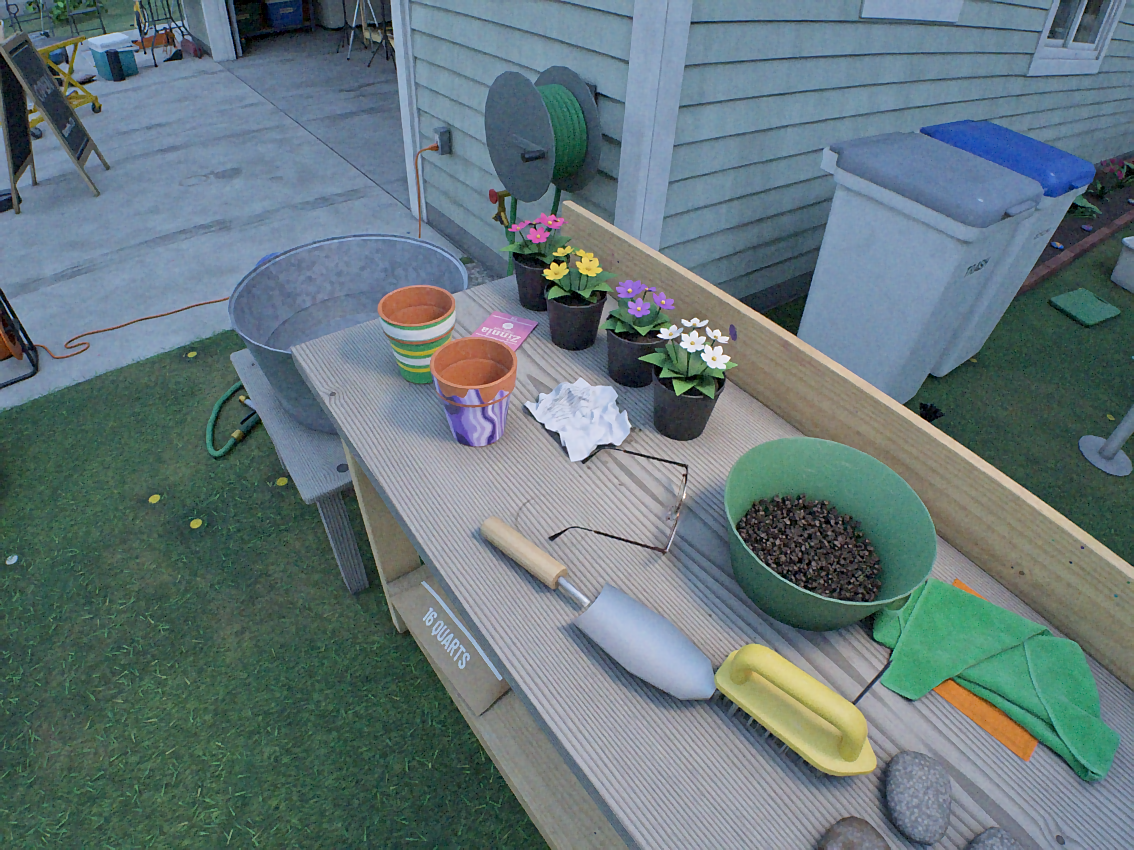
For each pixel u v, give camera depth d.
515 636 0.646
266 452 1.955
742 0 1.648
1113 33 3.403
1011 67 2.811
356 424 0.865
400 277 1.643
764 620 0.670
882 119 2.406
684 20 1.566
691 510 0.779
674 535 0.750
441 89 2.551
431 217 3.125
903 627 0.660
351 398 0.905
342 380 0.934
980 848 0.477
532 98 1.679
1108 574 0.594
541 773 1.102
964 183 1.552
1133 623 0.585
